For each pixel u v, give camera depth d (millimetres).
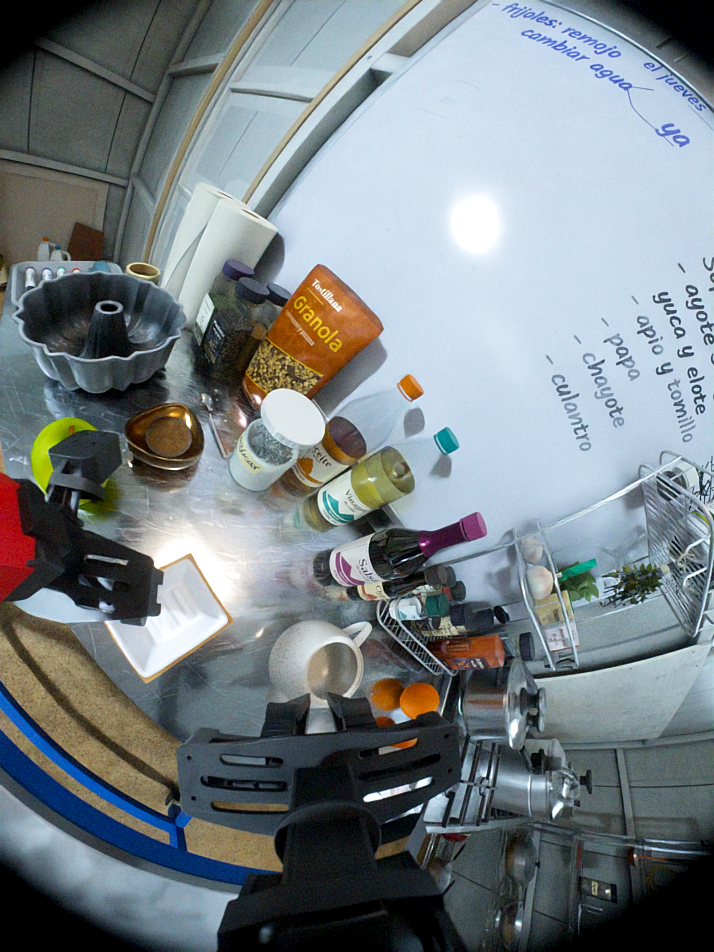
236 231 243
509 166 119
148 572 102
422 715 82
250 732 146
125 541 179
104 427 203
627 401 179
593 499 249
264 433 307
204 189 199
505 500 334
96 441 105
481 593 424
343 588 366
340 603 346
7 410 95
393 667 332
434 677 374
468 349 282
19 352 108
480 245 205
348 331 300
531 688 387
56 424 108
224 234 242
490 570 393
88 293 171
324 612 318
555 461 270
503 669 335
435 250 237
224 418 365
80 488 83
